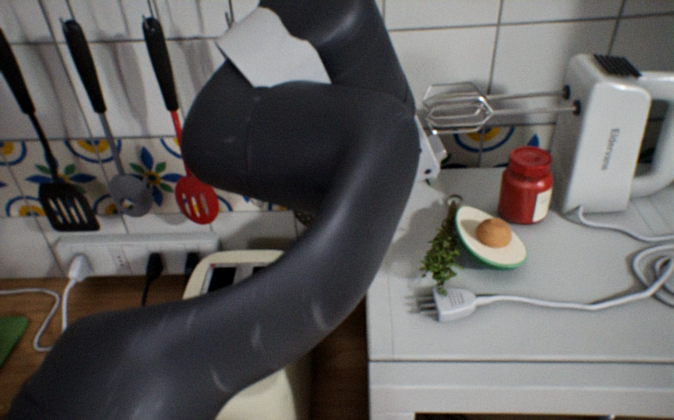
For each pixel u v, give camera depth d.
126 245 0.944
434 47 0.740
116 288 1.009
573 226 0.669
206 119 0.304
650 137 0.812
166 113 0.816
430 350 0.537
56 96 0.806
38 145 0.857
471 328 0.555
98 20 0.735
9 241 0.986
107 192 0.909
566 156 0.658
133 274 1.028
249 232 0.955
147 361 0.231
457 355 0.531
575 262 0.621
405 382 0.512
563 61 0.747
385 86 0.355
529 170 0.629
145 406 0.228
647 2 0.698
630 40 0.727
